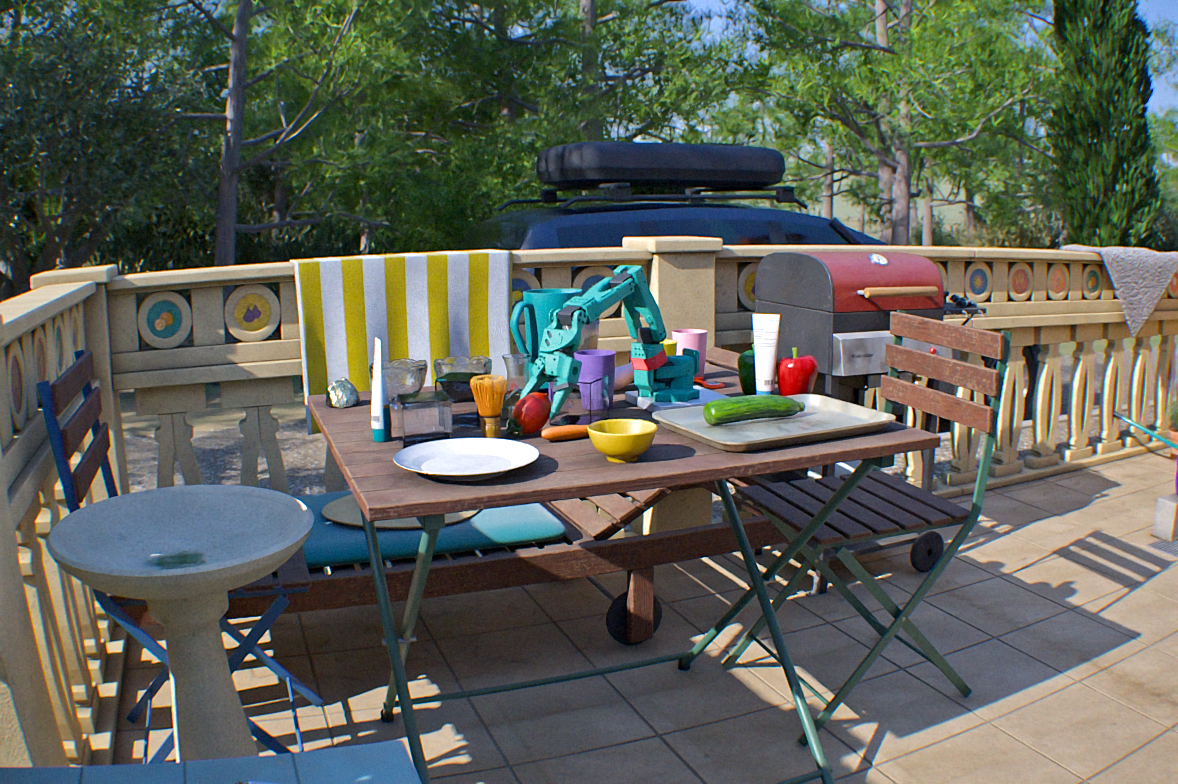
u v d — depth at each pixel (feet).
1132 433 13.525
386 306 8.879
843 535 6.170
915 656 7.517
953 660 7.367
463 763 6.194
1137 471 12.491
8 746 3.310
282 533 4.706
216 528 4.890
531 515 7.880
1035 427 12.588
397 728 6.647
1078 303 12.340
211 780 2.946
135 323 8.196
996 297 11.738
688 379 5.826
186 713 4.430
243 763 3.082
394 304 8.910
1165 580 8.428
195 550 4.678
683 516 10.285
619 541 7.713
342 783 3.010
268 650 7.855
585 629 8.422
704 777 5.969
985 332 6.274
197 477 8.660
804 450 4.742
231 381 8.634
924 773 5.744
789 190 18.910
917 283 8.841
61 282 7.627
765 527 8.165
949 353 8.903
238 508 5.006
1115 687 6.465
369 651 7.934
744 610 8.727
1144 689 6.332
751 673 7.458
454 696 6.714
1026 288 11.954
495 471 4.203
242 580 4.061
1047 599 8.403
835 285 8.495
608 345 9.770
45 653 5.025
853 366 8.486
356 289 8.739
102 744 5.821
